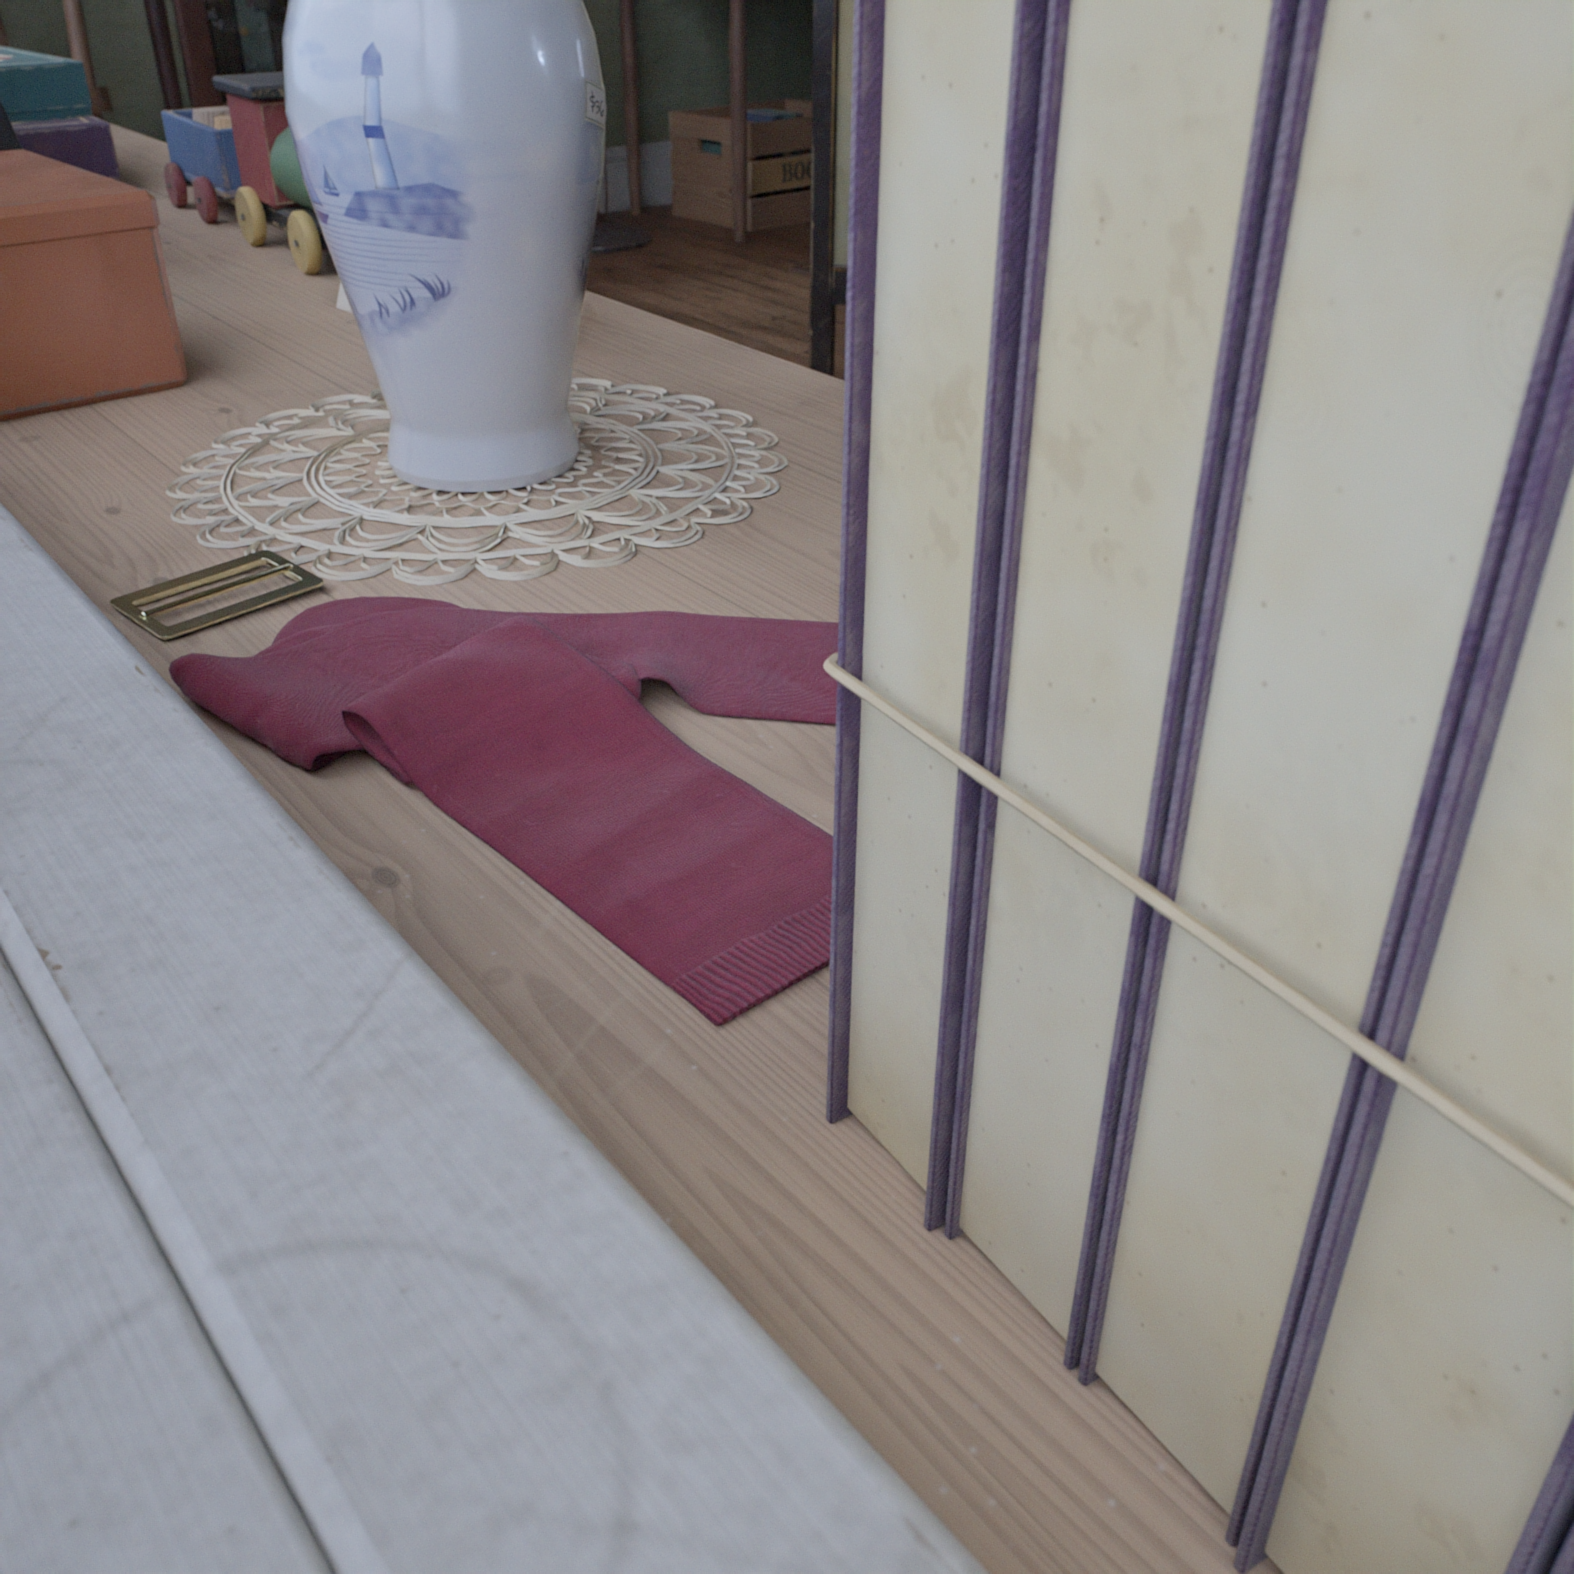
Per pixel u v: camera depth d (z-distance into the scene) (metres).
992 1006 0.239
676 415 0.692
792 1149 0.289
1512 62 0.128
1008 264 0.184
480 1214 0.177
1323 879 0.171
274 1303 0.166
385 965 0.218
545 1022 0.322
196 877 0.237
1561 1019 0.149
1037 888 0.220
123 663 0.302
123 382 0.708
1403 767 0.158
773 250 3.402
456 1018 0.208
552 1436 0.152
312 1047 0.202
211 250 1.004
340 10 0.504
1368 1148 0.174
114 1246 0.173
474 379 0.574
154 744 0.274
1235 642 0.173
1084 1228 0.230
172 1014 0.208
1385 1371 0.185
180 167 1.127
